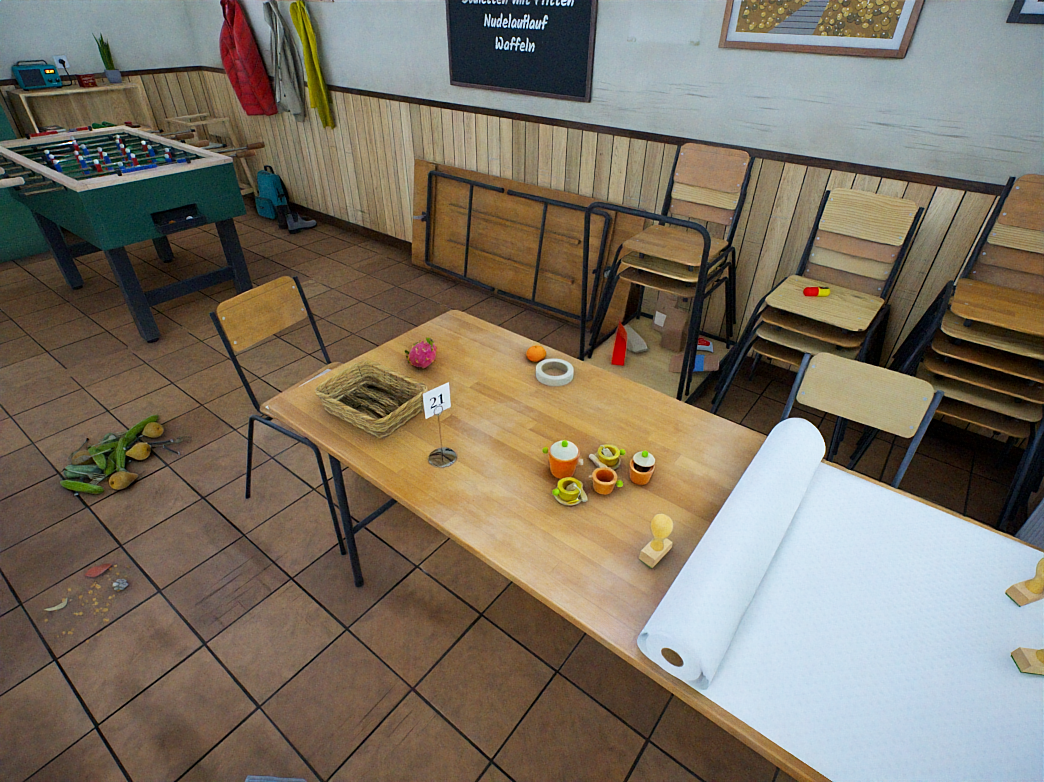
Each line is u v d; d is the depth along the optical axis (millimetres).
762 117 2463
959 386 2027
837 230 2337
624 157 2944
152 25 4652
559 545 1154
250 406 2742
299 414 1501
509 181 3451
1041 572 1016
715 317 3035
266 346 3208
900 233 2206
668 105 2686
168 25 4738
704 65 2512
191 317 3478
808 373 1691
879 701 905
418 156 3868
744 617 1025
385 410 1497
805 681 930
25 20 4060
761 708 894
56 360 3058
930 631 1008
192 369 3001
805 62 2278
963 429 2526
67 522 2129
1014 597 1055
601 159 3030
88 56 4405
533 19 2890
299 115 4320
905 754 842
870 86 2185
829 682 930
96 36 4399
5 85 4096
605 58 2771
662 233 2615
